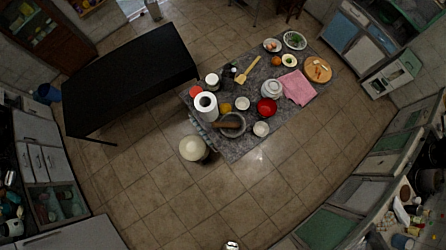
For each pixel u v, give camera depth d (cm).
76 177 175.3
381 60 153.9
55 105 202.7
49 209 122.2
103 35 227.7
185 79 139.6
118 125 193.6
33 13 112.6
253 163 181.8
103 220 149.7
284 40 120.9
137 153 184.7
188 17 238.2
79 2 158.8
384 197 96.6
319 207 160.2
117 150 185.5
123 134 190.6
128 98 121.0
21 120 125.8
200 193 173.7
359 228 91.6
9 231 68.8
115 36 232.9
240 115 99.9
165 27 139.2
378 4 135.9
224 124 95.9
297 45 124.4
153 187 174.8
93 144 187.1
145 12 245.2
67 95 123.2
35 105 165.6
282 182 175.9
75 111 118.9
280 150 185.2
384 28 130.4
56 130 178.8
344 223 111.2
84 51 196.2
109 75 127.0
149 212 167.2
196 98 90.3
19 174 95.6
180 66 127.5
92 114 118.0
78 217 136.0
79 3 159.9
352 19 155.4
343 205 132.4
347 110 197.1
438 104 113.1
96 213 164.2
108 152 184.7
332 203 148.9
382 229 85.9
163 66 127.8
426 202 98.2
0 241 66.6
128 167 180.3
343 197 142.9
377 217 89.8
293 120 194.0
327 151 183.8
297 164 180.7
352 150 183.4
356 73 212.2
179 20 236.8
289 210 167.5
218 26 231.8
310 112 196.5
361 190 130.8
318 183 174.5
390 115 195.0
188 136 152.2
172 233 161.4
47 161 139.0
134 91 122.5
